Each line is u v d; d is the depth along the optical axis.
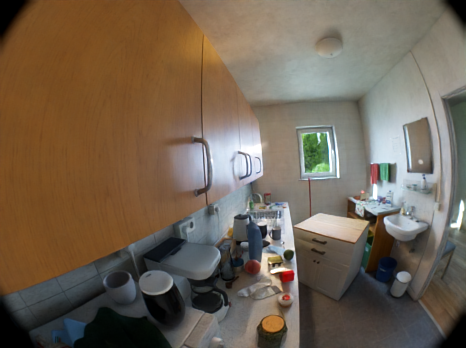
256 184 2.637
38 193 0.057
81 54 0.081
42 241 0.050
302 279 1.470
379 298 0.733
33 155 0.053
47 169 0.069
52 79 0.057
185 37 0.296
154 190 0.226
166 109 0.259
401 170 1.133
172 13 0.225
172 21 0.233
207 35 0.888
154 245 0.551
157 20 0.188
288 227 1.352
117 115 0.158
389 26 0.399
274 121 2.511
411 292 0.482
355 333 0.496
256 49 1.103
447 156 0.406
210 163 0.337
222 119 0.550
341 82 1.531
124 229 0.159
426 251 0.526
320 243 1.309
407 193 1.004
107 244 0.129
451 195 0.352
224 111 0.576
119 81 0.151
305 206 2.404
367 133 1.902
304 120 2.363
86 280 0.223
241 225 1.118
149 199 0.213
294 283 0.599
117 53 0.134
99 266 0.287
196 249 0.525
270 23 0.774
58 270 0.056
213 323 0.234
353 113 2.086
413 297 0.414
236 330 0.355
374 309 0.639
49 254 0.053
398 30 0.375
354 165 2.130
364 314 0.652
